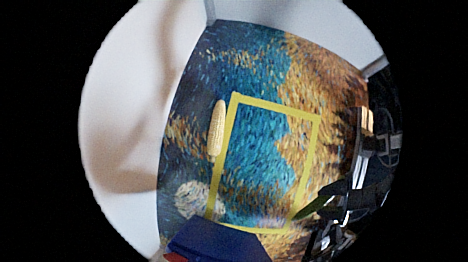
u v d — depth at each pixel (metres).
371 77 1.526
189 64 0.517
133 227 0.246
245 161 0.486
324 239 0.403
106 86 0.162
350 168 0.485
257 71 0.516
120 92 0.218
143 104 0.327
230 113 0.500
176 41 0.377
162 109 0.444
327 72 0.524
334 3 0.206
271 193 0.476
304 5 0.323
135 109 0.295
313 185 0.479
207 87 0.508
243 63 0.519
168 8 0.233
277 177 0.482
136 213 0.298
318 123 0.501
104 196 0.149
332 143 0.495
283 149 0.491
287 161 0.487
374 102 1.323
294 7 0.360
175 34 0.350
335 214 0.234
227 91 0.507
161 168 0.478
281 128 0.498
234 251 0.239
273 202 0.472
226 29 0.536
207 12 0.465
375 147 0.358
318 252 0.155
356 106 0.512
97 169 0.147
